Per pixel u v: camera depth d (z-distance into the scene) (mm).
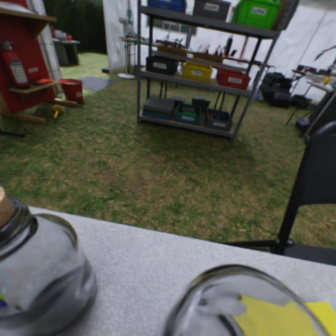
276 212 1176
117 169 1276
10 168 1119
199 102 2590
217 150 1724
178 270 129
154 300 112
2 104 1546
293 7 1291
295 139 2349
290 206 367
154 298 113
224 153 1724
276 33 1327
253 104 3604
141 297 112
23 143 1349
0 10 1120
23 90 1500
